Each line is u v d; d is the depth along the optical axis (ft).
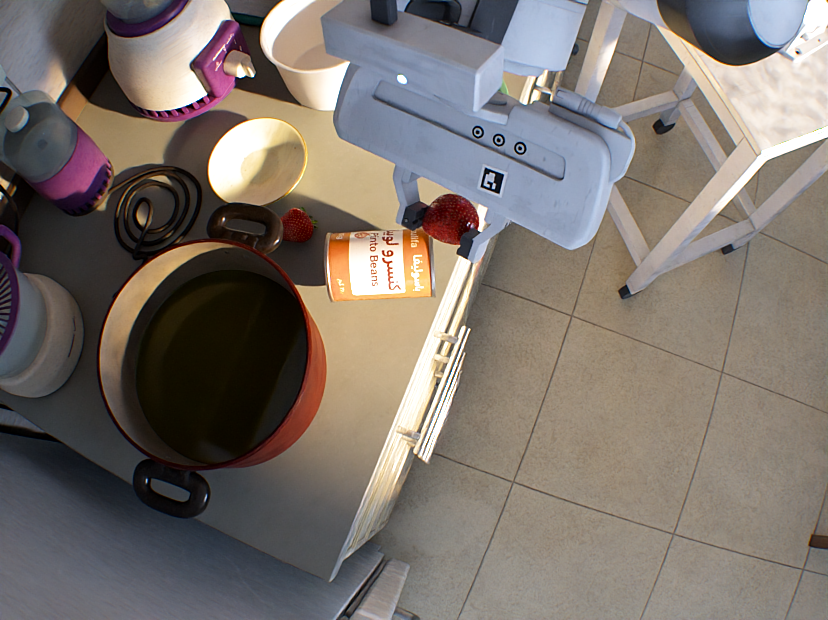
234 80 2.458
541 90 3.333
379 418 2.120
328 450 2.095
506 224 1.369
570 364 5.101
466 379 5.105
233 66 2.268
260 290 2.131
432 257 2.019
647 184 5.535
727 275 5.255
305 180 2.386
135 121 2.519
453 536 4.749
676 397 4.974
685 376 5.020
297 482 2.067
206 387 2.042
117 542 1.953
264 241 1.976
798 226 5.363
